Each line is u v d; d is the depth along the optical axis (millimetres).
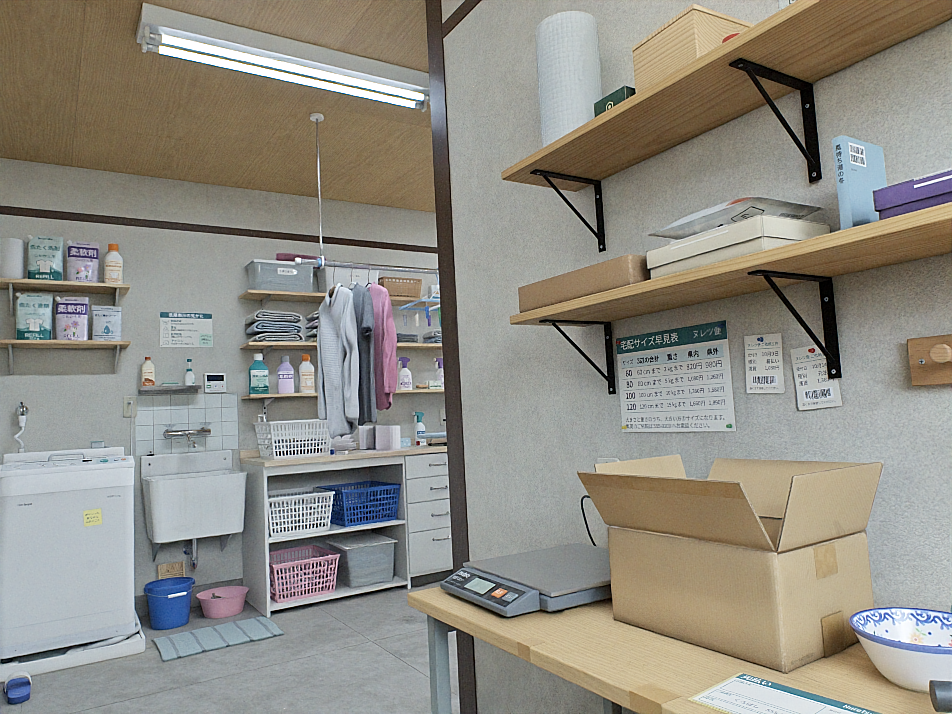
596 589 1166
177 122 3457
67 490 3206
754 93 1173
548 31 1470
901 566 1032
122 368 3990
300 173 4256
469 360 2090
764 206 1049
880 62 1060
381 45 2842
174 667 3047
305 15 2604
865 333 1079
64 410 3816
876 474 948
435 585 4266
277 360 4475
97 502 3267
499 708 1947
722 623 915
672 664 890
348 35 2755
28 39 2665
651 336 1456
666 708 768
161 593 3621
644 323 1478
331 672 2887
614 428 1555
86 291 3885
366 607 3852
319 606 3924
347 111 3436
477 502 2049
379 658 3024
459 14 2138
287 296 4365
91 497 3256
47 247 3728
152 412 4049
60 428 3797
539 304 1445
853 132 1095
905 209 857
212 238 4336
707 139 1338
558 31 1457
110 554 3273
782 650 842
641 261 1243
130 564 3321
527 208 1839
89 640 3191
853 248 905
